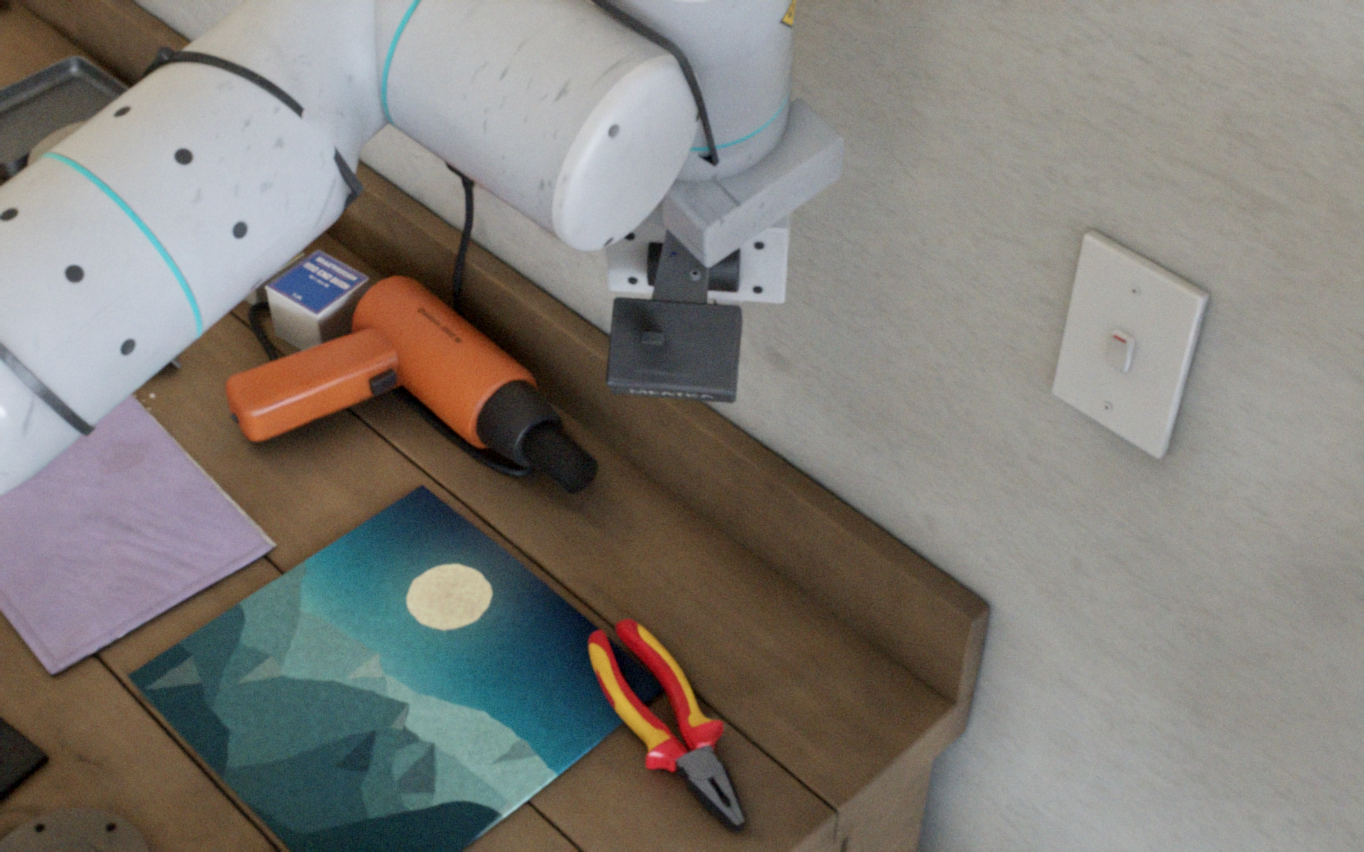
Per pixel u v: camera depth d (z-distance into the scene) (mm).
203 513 1379
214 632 1299
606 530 1369
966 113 997
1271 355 922
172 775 1217
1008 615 1194
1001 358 1075
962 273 1063
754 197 937
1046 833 1287
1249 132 865
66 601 1319
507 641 1290
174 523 1373
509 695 1256
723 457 1314
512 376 1391
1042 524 1122
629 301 943
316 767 1216
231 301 825
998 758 1285
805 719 1244
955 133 1011
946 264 1070
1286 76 835
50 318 756
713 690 1262
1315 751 1041
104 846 1171
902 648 1263
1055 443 1076
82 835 1177
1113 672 1142
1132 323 971
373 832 1180
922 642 1241
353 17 846
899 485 1212
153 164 785
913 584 1215
